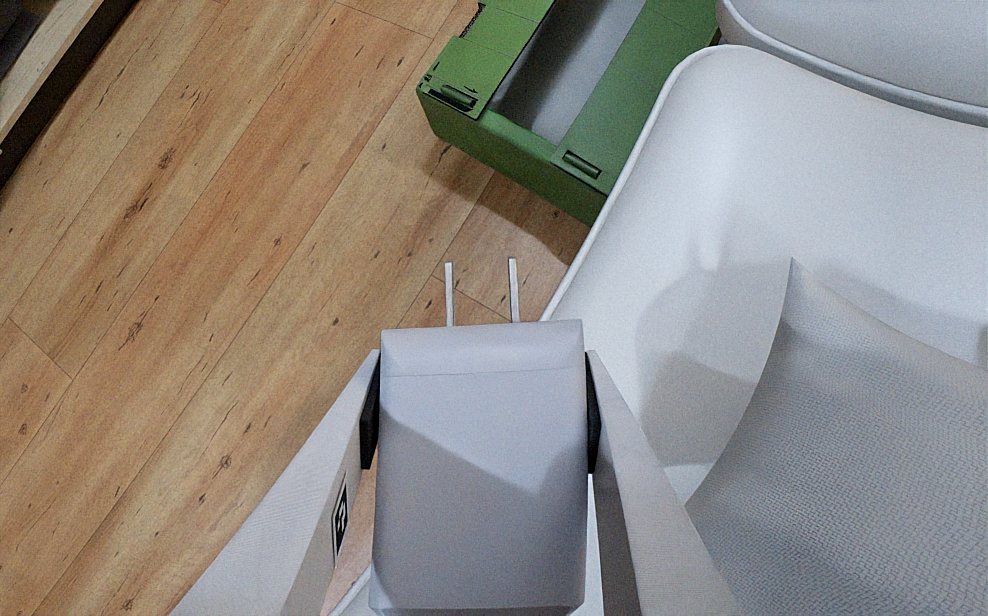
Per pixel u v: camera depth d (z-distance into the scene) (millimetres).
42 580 1069
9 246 1352
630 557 91
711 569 83
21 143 1400
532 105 993
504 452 138
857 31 296
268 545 110
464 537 134
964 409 165
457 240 984
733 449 208
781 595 174
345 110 1137
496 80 870
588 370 152
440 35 1108
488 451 139
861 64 300
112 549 1040
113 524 1055
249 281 1106
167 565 993
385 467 147
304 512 118
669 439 277
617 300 314
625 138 779
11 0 1297
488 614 126
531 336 148
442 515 137
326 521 121
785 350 207
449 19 1111
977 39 268
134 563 1016
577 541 125
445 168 1029
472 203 992
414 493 141
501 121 865
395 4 1166
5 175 1407
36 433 1176
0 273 1338
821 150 283
